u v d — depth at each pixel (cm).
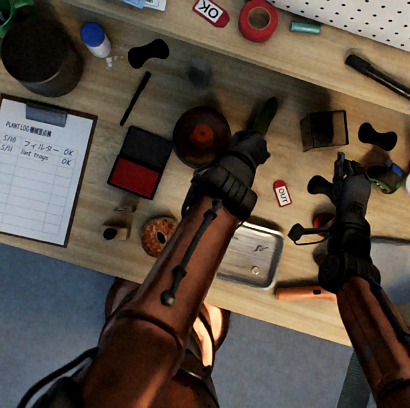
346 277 53.0
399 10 53.1
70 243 84.7
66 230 84.3
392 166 87.4
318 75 62.5
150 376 28.1
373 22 57.7
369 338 44.3
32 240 84.0
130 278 85.3
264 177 86.7
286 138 87.0
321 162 87.4
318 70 62.5
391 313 44.5
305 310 87.2
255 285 84.2
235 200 43.5
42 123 84.0
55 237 84.2
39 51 74.5
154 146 85.3
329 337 87.4
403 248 86.9
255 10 60.8
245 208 43.7
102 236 82.8
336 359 173.9
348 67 62.7
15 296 167.2
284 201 86.6
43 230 84.0
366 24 58.7
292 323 87.0
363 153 87.8
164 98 85.7
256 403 172.2
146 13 61.2
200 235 36.3
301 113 87.1
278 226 86.9
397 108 63.9
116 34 85.2
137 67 85.2
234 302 86.4
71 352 168.3
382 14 55.1
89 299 168.7
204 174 45.9
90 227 84.9
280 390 172.7
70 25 84.7
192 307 32.7
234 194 43.6
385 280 86.6
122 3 61.0
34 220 84.0
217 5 61.5
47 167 84.1
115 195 85.2
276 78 86.9
